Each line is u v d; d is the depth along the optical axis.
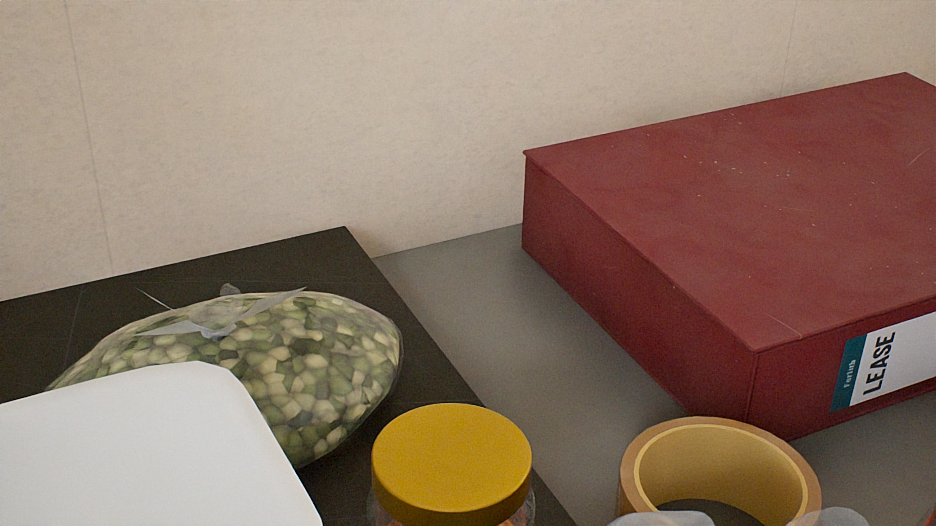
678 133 0.788
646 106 0.857
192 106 0.694
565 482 0.599
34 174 0.671
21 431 0.413
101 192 0.695
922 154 0.769
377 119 0.758
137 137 0.688
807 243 0.666
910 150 0.774
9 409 0.420
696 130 0.793
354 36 0.720
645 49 0.830
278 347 0.563
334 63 0.723
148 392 0.433
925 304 0.623
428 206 0.812
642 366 0.682
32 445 0.406
